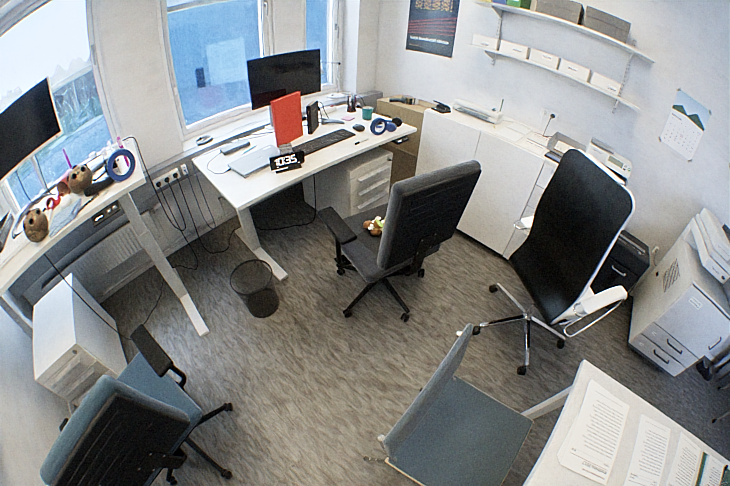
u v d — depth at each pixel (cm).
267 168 143.8
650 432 49.8
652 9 71.1
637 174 144.4
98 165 74.9
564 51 137.7
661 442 45.5
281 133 158.1
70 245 103.9
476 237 212.3
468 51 186.7
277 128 153.1
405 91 249.7
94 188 66.6
